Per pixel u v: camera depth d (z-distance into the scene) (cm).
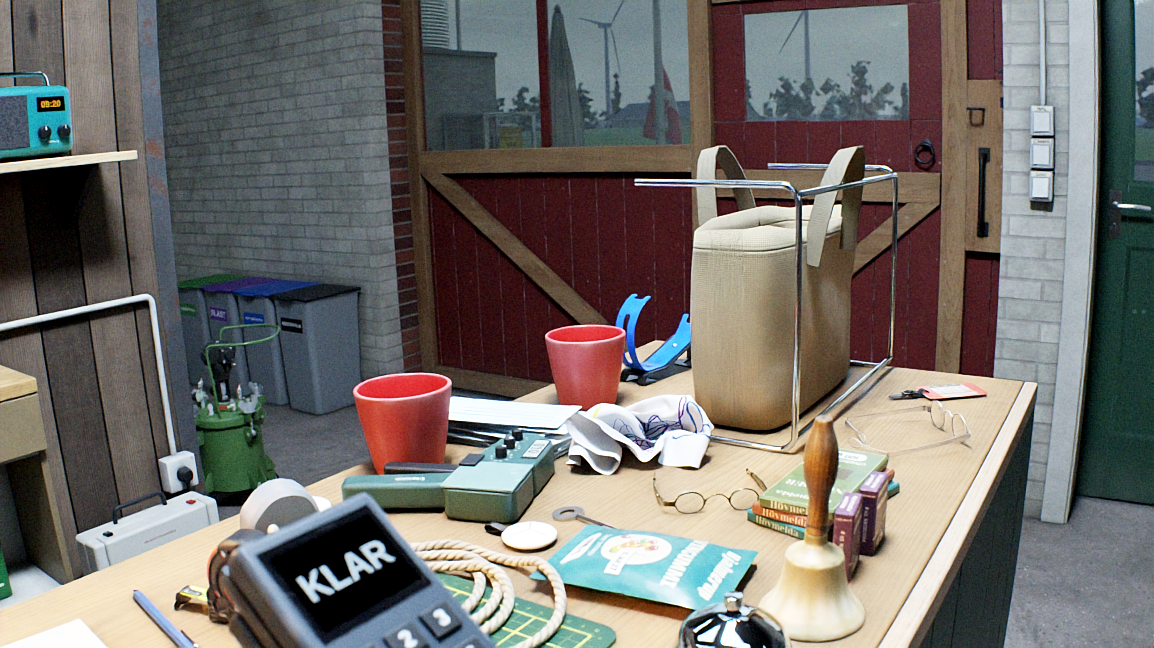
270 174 465.7
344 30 414.7
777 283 103.0
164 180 207.2
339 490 93.9
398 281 443.0
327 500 89.0
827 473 62.3
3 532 177.1
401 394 103.1
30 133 165.8
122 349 202.1
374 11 411.5
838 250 119.7
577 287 409.0
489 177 425.7
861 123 322.2
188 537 82.2
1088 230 252.6
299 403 430.8
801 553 64.2
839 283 121.0
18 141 163.5
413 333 455.0
